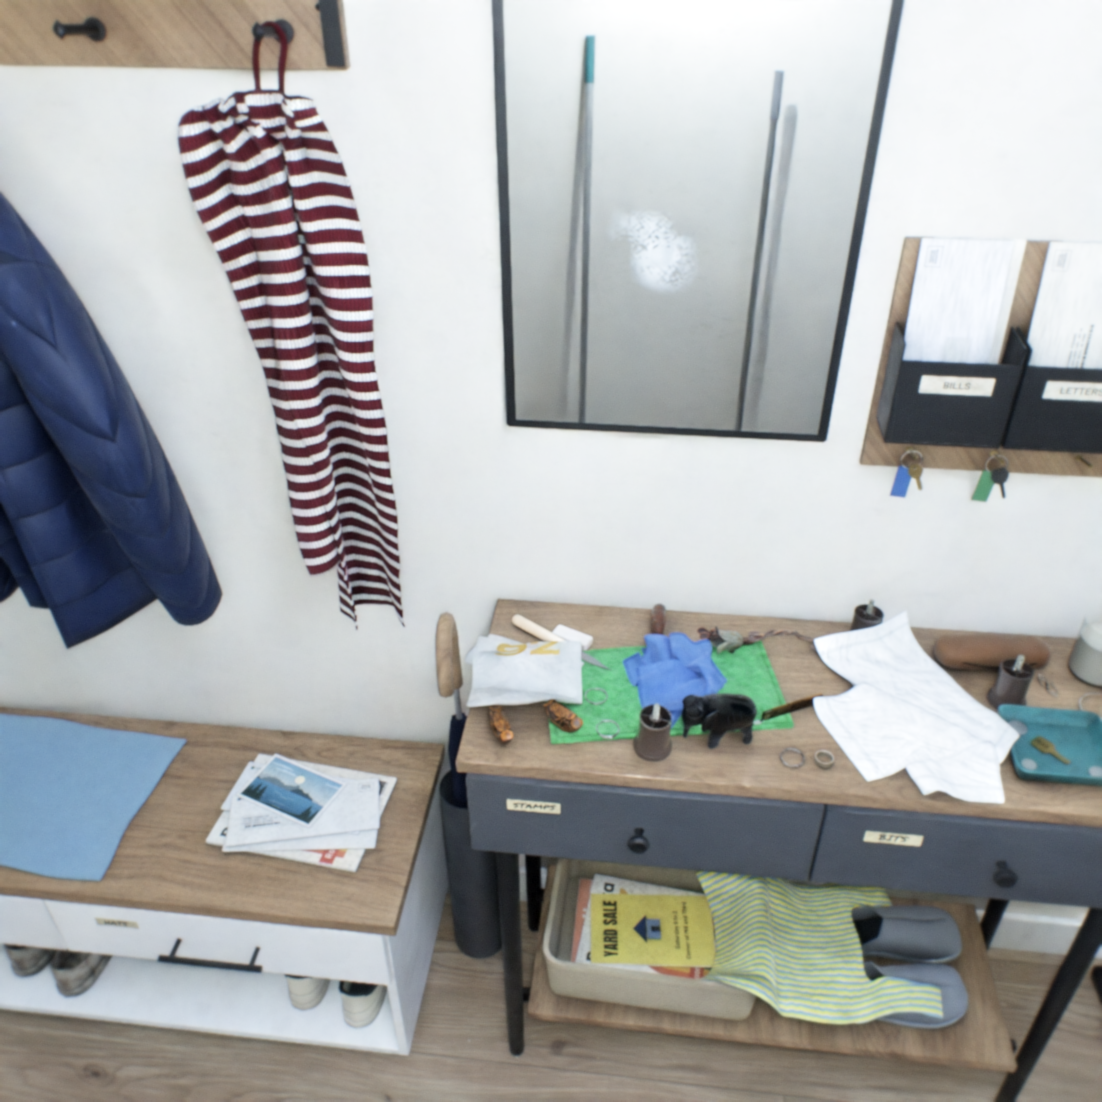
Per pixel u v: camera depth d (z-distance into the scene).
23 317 1.205
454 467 1.471
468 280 1.301
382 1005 1.796
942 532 1.437
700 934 1.756
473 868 1.776
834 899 1.810
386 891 1.532
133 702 1.852
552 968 1.653
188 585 1.508
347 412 1.389
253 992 1.818
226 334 1.388
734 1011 1.642
